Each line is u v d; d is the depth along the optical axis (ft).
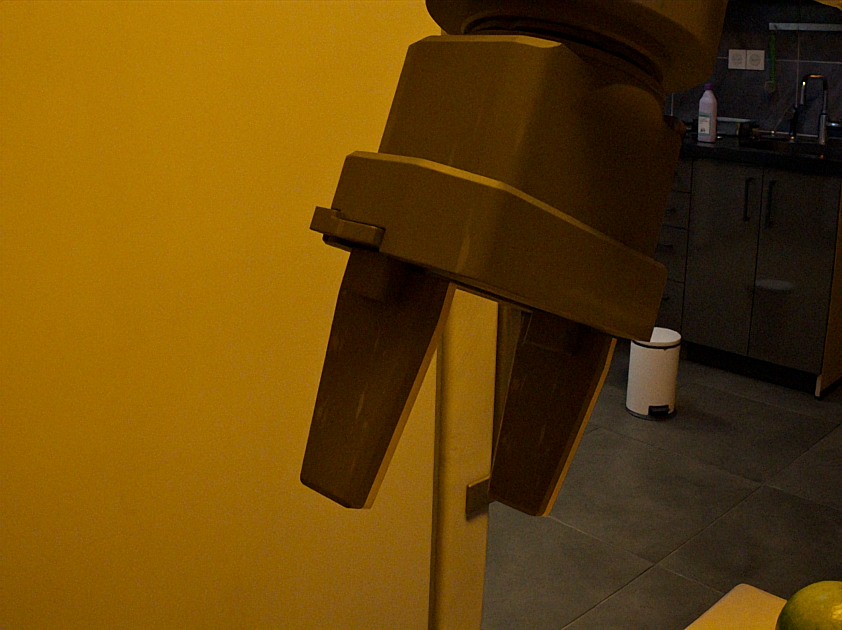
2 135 1.418
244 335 1.771
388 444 0.713
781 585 6.442
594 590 6.592
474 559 2.335
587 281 0.783
